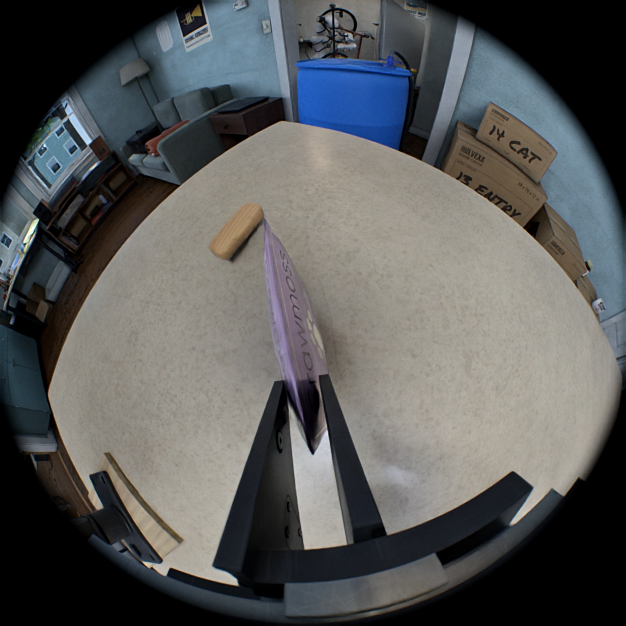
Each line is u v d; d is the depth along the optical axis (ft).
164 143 2.984
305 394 0.251
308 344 0.323
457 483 0.508
